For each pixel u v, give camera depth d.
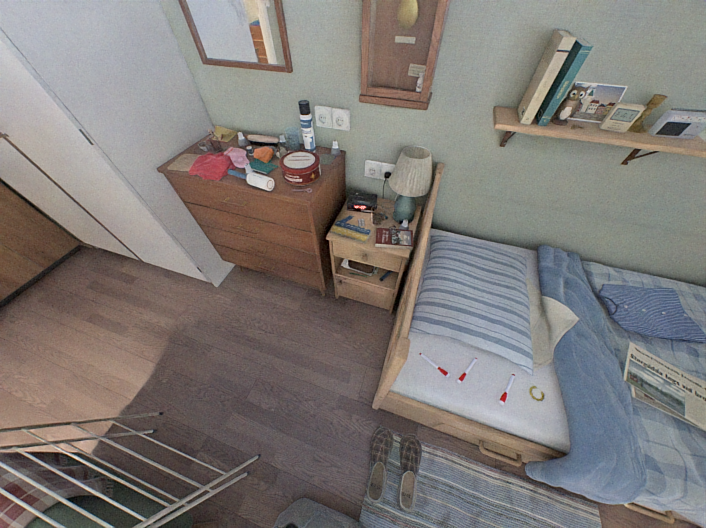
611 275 1.130
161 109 1.102
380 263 1.224
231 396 1.308
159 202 1.199
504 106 0.898
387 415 1.253
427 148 1.101
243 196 1.091
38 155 1.089
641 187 0.952
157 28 1.008
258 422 1.235
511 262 1.092
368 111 1.061
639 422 0.783
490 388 0.860
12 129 0.996
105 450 1.163
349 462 1.137
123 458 1.145
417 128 1.051
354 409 1.270
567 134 0.767
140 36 0.961
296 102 1.131
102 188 1.132
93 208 1.337
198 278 1.662
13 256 1.589
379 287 1.402
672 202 0.956
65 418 1.244
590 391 0.782
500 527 1.002
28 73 0.733
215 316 1.598
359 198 1.277
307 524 0.738
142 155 1.076
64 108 0.818
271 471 1.117
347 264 1.475
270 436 1.199
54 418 1.244
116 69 0.918
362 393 1.316
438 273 1.047
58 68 0.782
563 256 1.135
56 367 1.399
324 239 1.268
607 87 0.775
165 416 1.250
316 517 0.813
